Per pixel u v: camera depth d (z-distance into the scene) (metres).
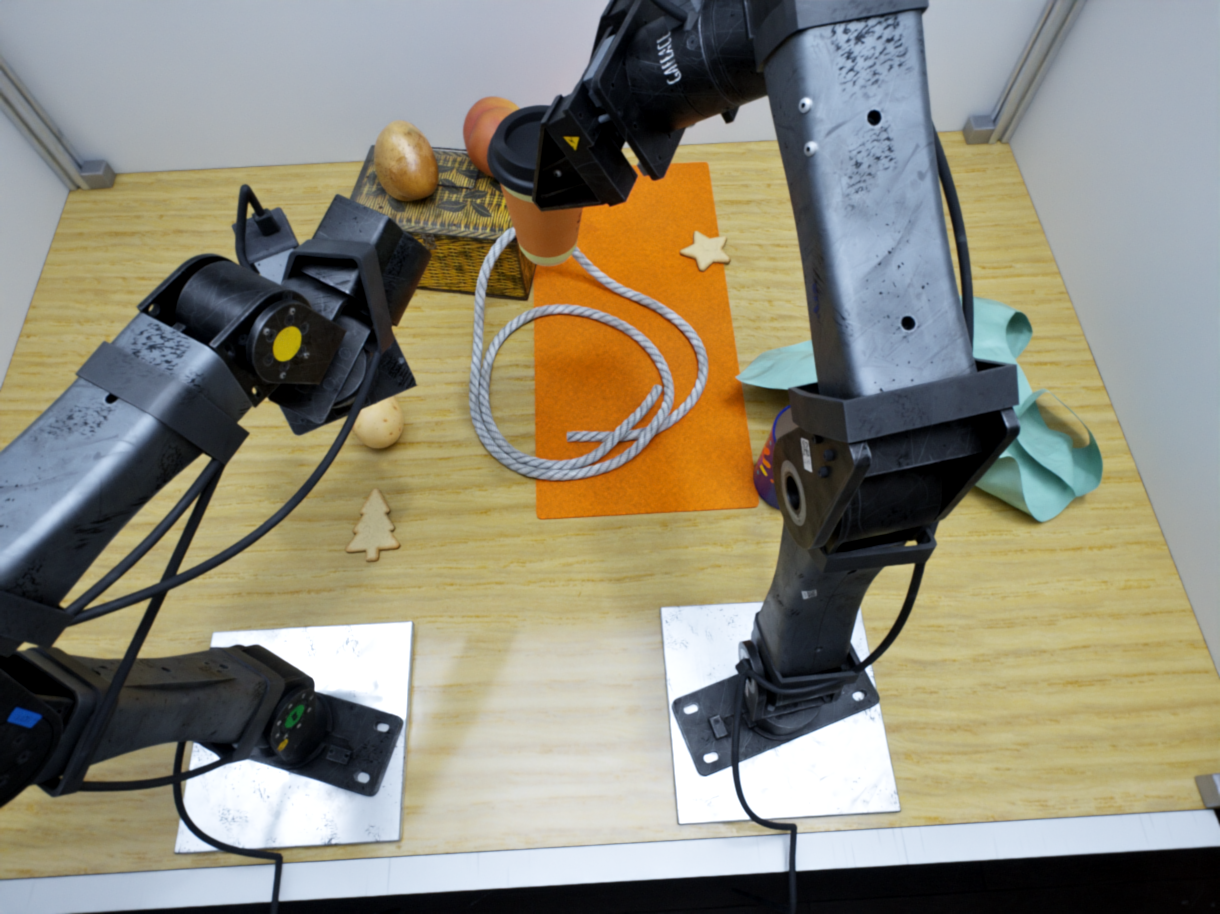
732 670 0.751
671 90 0.446
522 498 0.847
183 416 0.385
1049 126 0.977
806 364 0.829
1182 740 0.726
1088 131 0.902
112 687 0.420
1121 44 0.839
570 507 0.838
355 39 0.918
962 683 0.753
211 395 0.398
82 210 1.045
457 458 0.870
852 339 0.337
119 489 0.372
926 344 0.338
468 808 0.711
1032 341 0.927
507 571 0.810
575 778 0.720
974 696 0.747
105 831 0.707
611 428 0.880
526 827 0.703
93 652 0.780
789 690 0.592
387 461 0.870
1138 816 0.701
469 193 0.890
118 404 0.379
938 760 0.722
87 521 0.363
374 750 0.714
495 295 0.964
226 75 0.951
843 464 0.341
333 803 0.704
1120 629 0.773
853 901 1.377
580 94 0.448
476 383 0.900
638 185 1.045
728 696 0.730
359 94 0.984
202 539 0.832
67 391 0.383
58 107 0.978
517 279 0.929
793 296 0.962
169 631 0.788
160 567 0.819
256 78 0.956
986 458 0.355
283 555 0.822
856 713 0.723
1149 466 0.831
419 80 0.970
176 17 0.883
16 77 0.933
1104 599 0.787
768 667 0.603
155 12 0.877
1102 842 0.693
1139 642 0.767
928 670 0.759
